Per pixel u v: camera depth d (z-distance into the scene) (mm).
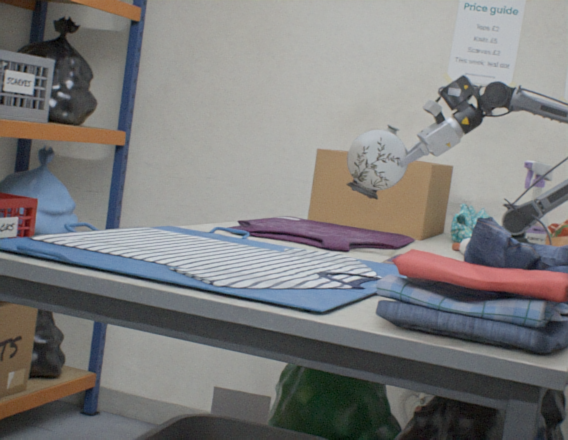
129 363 3773
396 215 2929
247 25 3575
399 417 3422
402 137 3393
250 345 1512
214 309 1488
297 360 1487
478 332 1399
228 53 3603
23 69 3386
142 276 1567
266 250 2058
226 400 2617
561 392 2951
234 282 1584
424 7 3356
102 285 1552
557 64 3214
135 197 3746
